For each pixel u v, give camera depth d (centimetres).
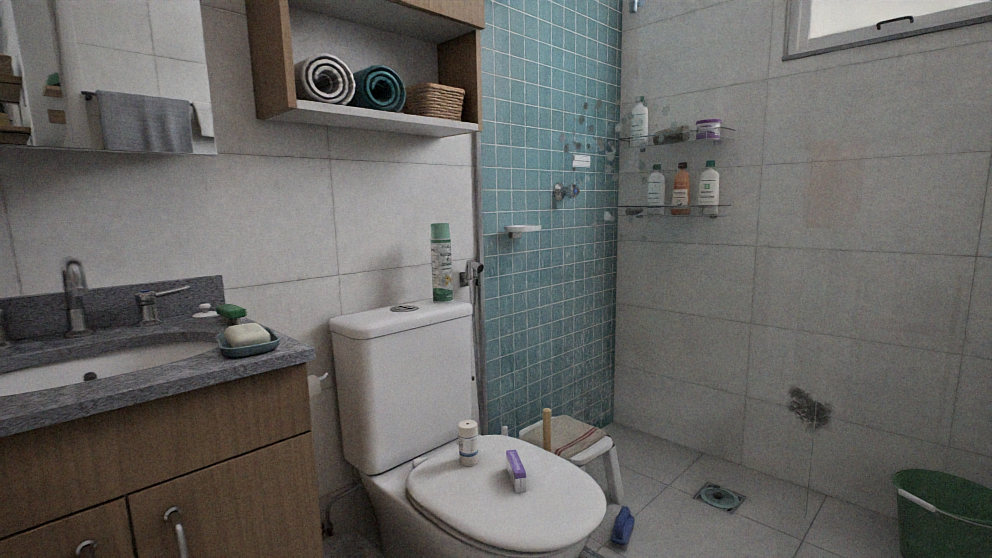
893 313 157.8
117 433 62.6
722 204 190.8
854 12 159.7
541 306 191.3
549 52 179.0
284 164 116.3
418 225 145.6
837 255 166.5
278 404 77.1
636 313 223.9
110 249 94.7
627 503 175.9
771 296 182.8
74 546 60.6
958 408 149.8
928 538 137.1
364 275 134.6
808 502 174.5
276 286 117.9
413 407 128.9
